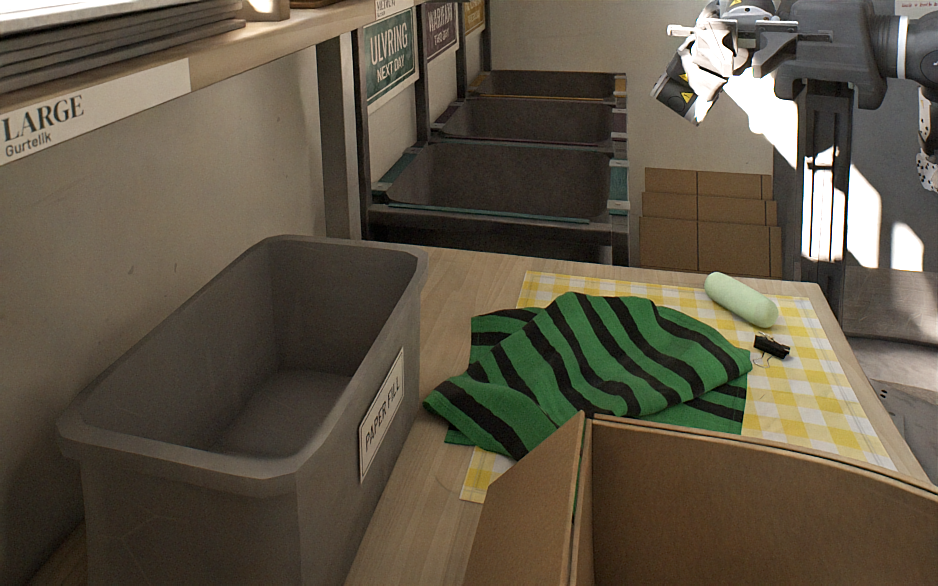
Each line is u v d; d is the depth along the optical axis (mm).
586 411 623
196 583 426
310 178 964
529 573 338
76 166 556
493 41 2100
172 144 675
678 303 804
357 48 1038
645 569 423
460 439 600
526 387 656
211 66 289
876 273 2015
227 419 620
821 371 666
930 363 1946
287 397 659
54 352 529
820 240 1060
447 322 787
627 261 959
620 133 1377
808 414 609
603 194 1260
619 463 420
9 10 215
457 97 1737
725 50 725
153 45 281
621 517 424
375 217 1064
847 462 383
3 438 490
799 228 2064
